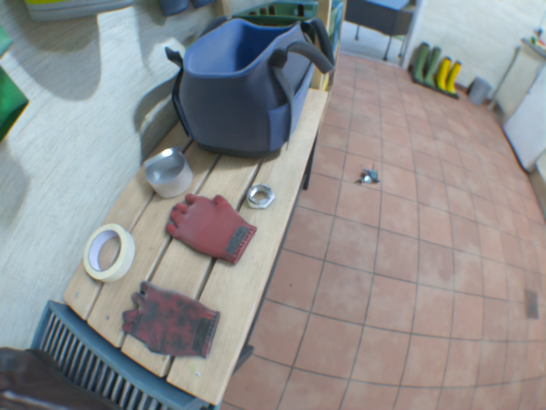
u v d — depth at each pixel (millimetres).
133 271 310
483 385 424
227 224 333
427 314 636
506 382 391
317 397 520
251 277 309
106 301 279
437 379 493
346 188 953
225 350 252
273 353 609
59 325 229
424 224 841
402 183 965
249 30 449
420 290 690
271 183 400
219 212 344
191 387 220
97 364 207
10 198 175
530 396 290
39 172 219
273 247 334
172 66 437
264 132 361
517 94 1041
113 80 304
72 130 261
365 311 670
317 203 914
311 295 713
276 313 683
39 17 105
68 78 217
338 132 1163
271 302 704
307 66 438
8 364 100
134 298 270
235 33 438
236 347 254
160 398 193
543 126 764
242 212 368
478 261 721
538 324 480
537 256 675
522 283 619
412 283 708
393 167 1021
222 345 255
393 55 2026
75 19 174
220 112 334
